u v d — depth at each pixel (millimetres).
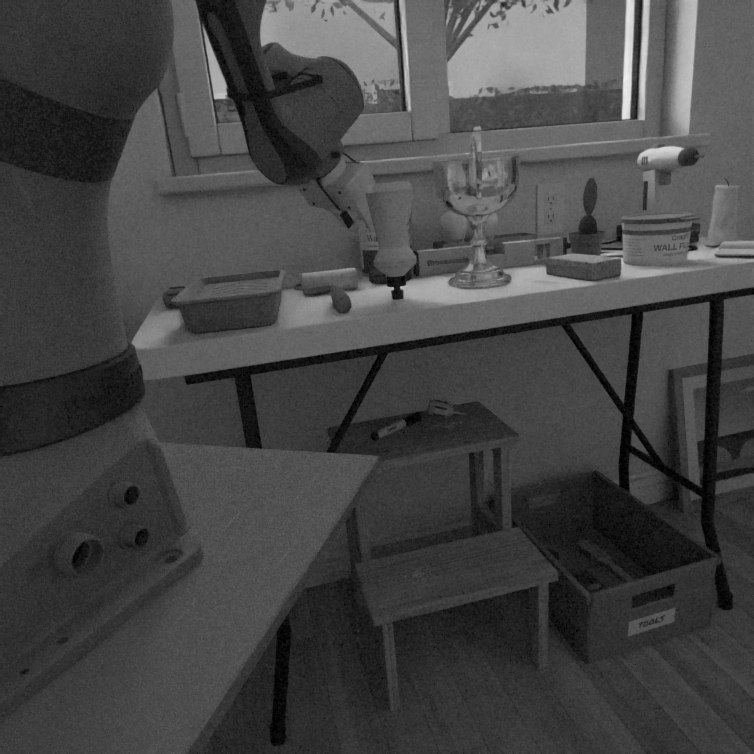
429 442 1156
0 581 299
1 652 302
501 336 1411
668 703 1050
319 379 1323
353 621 1321
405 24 1236
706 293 952
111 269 374
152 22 294
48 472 329
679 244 984
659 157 1185
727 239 1114
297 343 800
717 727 998
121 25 280
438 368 1391
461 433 1183
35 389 329
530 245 1115
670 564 1295
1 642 301
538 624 1116
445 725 1049
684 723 1010
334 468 504
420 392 1397
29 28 266
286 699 1038
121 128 326
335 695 1133
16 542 307
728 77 1378
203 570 382
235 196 1172
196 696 286
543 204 1339
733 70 1376
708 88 1372
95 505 346
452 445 1133
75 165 313
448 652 1210
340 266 1265
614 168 1366
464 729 1038
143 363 762
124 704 285
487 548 1165
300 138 730
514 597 1348
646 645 1180
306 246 1235
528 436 1511
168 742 263
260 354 791
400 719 1069
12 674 298
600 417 1553
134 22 284
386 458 1105
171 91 1177
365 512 1134
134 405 381
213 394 1270
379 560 1159
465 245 1202
